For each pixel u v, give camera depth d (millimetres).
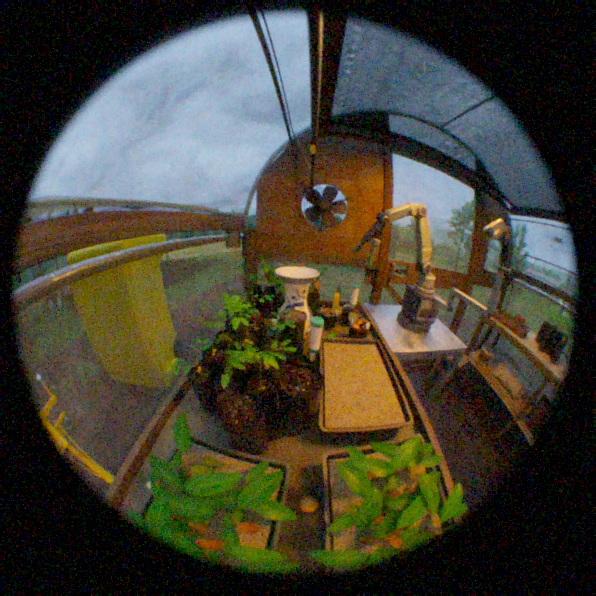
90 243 169
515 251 4830
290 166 906
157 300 1172
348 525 66
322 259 1105
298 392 271
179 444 164
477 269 965
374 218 979
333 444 289
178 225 482
